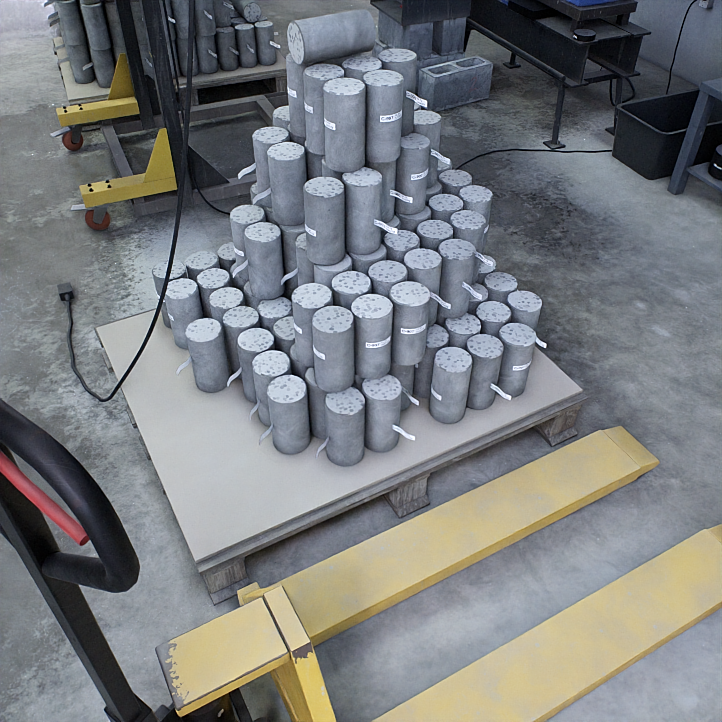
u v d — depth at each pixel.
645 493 1.988
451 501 1.864
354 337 1.741
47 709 1.559
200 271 2.161
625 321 2.539
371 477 1.830
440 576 1.736
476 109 3.852
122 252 2.844
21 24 4.832
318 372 1.748
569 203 3.132
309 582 1.691
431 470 1.875
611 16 3.439
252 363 1.854
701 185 3.255
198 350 1.940
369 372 1.789
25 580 1.785
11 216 3.039
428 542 1.773
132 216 3.042
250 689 1.591
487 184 3.252
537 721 1.480
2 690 1.587
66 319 2.536
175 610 1.729
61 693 1.584
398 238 1.922
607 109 3.857
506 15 3.666
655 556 1.842
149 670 1.622
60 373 2.335
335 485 1.811
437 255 1.864
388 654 1.651
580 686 1.515
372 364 1.770
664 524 1.914
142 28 3.508
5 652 1.650
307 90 1.745
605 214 3.068
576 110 3.843
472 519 1.823
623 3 3.251
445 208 2.036
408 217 2.000
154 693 1.584
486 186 3.239
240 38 3.759
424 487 1.928
